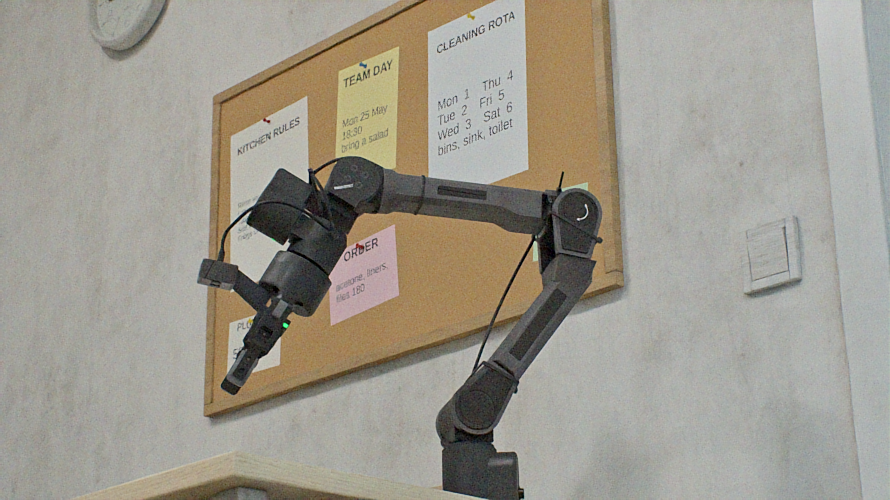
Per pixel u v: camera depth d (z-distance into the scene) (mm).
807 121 2246
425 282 2677
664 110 2426
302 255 2051
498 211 2130
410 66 2824
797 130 2254
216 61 3253
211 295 3060
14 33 3840
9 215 3672
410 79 2816
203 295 3110
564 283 2112
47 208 3568
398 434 2661
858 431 2072
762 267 2232
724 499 2202
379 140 2835
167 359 3143
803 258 2201
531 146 2580
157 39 3417
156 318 3198
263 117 3082
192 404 3057
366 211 2122
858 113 2177
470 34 2734
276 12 3151
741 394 2221
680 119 2401
